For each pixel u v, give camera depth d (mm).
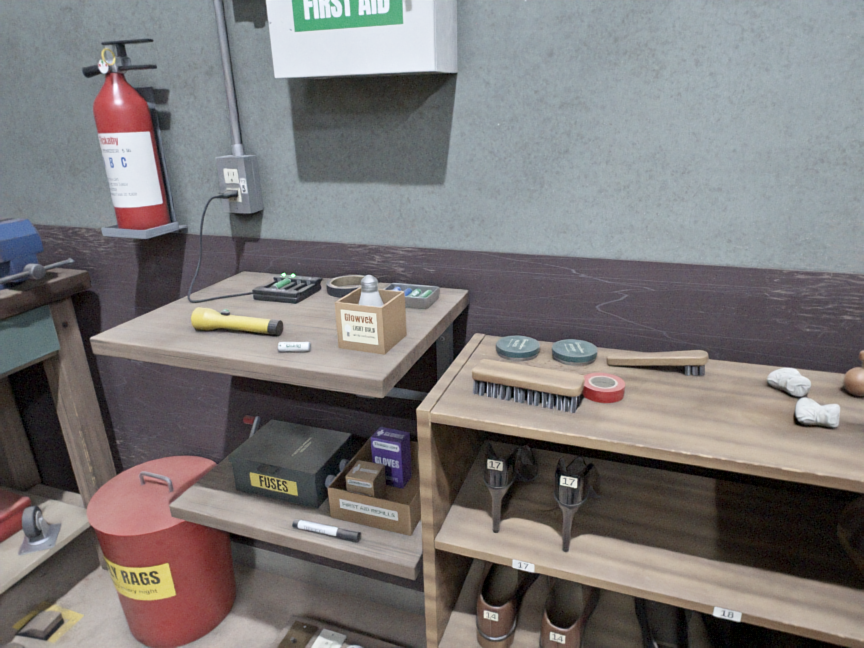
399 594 1538
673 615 1100
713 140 945
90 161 1406
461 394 939
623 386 906
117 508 1390
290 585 1646
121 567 1365
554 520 1011
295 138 1199
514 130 1046
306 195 1236
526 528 995
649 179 997
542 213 1079
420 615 1538
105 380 1654
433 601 1023
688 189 982
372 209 1194
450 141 1092
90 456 1570
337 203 1217
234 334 987
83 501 1637
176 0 1186
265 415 1487
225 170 1226
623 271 1060
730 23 885
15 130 1455
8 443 1694
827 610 822
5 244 1265
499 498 964
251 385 1469
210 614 1489
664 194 997
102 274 1516
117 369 1621
